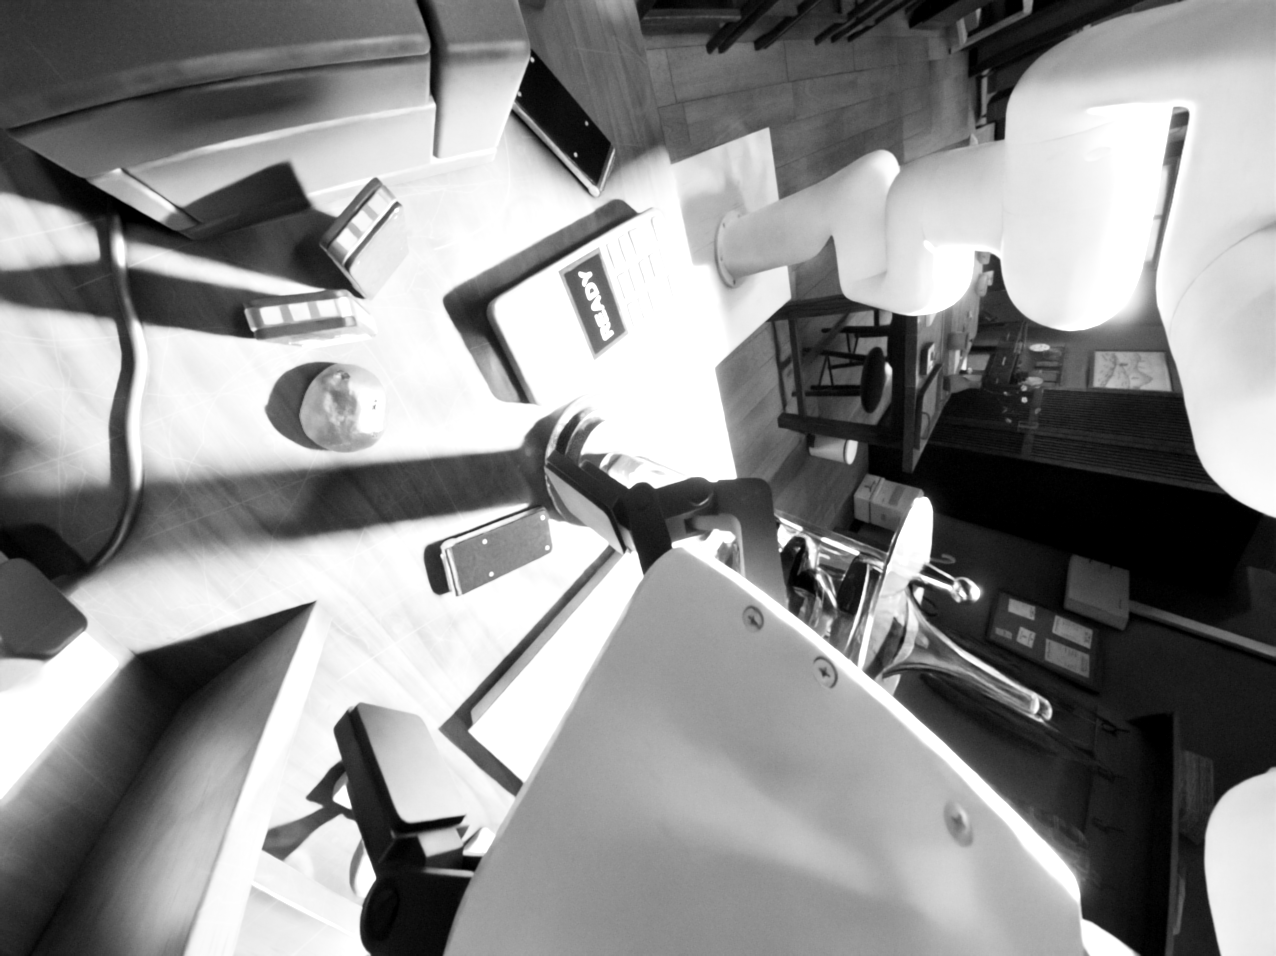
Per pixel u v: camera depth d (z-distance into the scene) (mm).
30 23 70
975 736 1731
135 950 81
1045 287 236
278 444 202
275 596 210
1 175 122
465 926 60
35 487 142
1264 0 106
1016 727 1586
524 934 57
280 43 103
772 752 63
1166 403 2026
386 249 176
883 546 2514
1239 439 107
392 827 75
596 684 79
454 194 241
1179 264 151
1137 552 1886
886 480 2948
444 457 263
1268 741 1201
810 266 2009
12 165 124
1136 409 2090
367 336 204
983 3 2532
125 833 118
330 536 224
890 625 120
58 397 144
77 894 101
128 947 82
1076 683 1689
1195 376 127
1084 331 3761
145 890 96
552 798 68
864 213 452
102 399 154
